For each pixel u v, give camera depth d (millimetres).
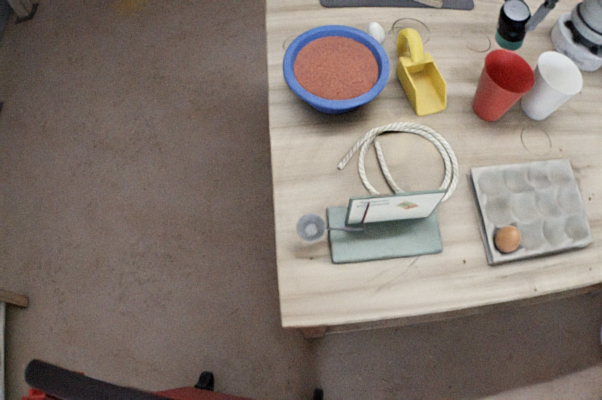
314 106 718
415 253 641
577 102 759
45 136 1705
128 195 1596
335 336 1409
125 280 1476
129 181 1618
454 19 830
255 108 1729
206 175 1623
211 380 1314
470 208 678
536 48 807
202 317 1432
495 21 832
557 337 1383
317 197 686
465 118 739
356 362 1376
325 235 663
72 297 1449
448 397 1325
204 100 1748
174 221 1557
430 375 1355
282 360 1380
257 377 1359
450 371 1357
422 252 641
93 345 1386
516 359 1362
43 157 1666
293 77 680
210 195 1594
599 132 734
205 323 1424
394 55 790
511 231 603
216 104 1740
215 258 1507
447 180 685
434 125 733
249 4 1954
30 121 1739
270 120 738
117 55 1859
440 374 1355
